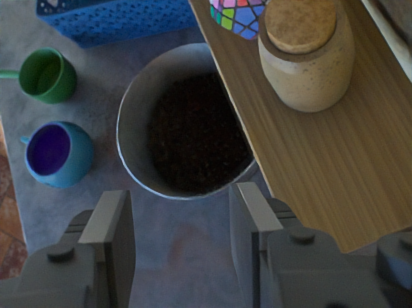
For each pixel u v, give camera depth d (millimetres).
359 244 377
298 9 324
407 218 370
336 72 348
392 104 397
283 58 331
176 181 663
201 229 653
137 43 771
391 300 72
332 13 315
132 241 119
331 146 404
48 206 743
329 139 406
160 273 656
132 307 656
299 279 56
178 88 684
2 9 896
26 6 877
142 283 660
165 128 675
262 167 419
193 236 654
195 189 640
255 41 454
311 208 396
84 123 763
